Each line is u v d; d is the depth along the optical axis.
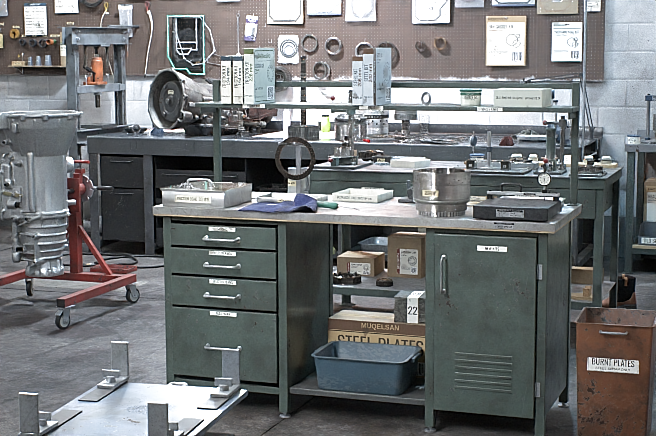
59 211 7.784
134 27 10.883
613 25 9.695
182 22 10.806
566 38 9.768
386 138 9.719
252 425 5.601
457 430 5.518
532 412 5.319
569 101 9.874
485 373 5.365
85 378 6.394
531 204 5.326
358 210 5.600
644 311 5.486
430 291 5.417
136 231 10.056
